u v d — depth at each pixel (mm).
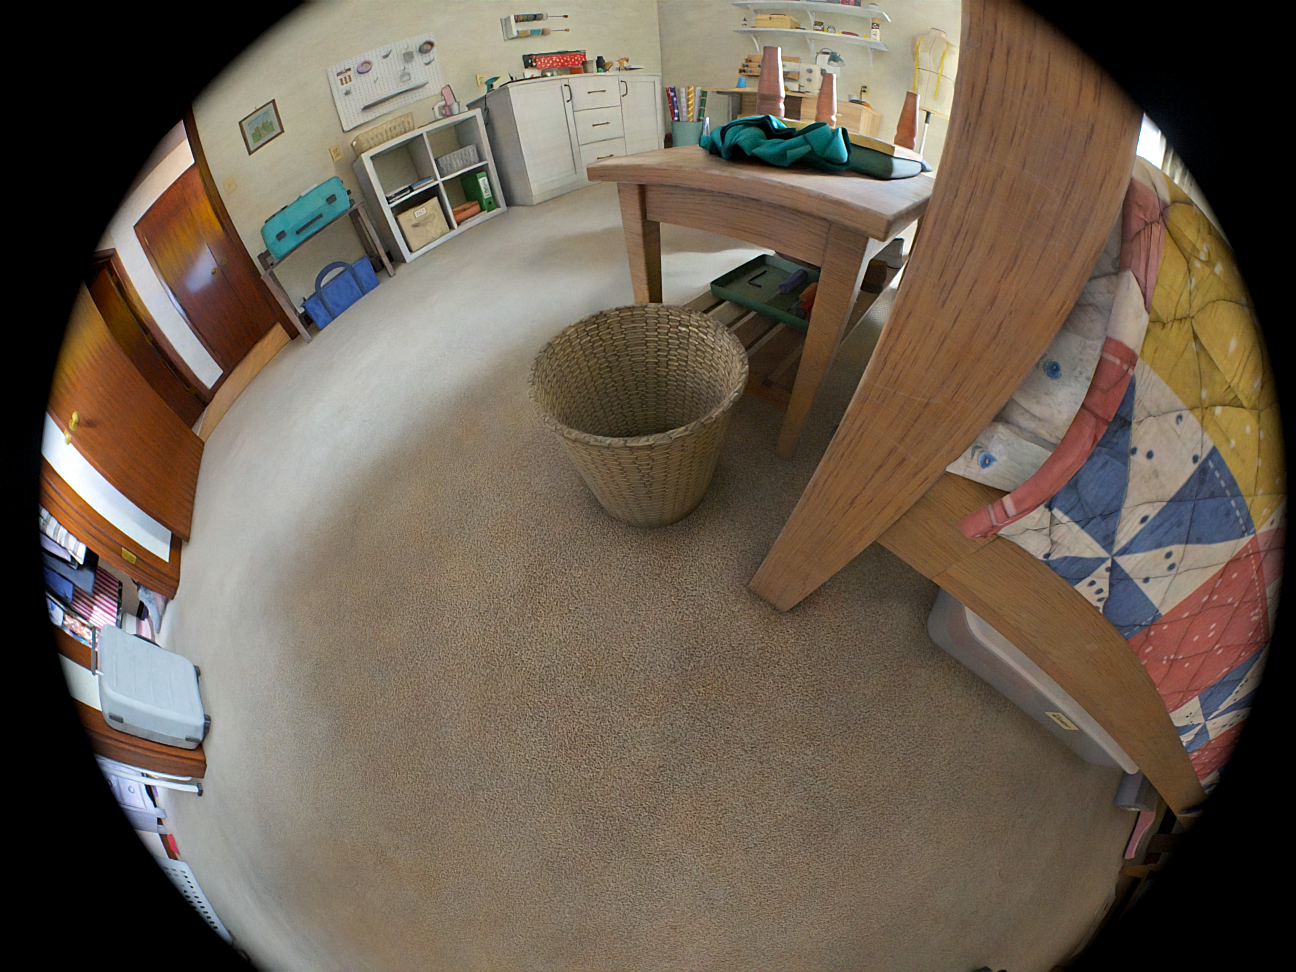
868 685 439
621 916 279
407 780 377
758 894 292
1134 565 81
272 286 806
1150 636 71
